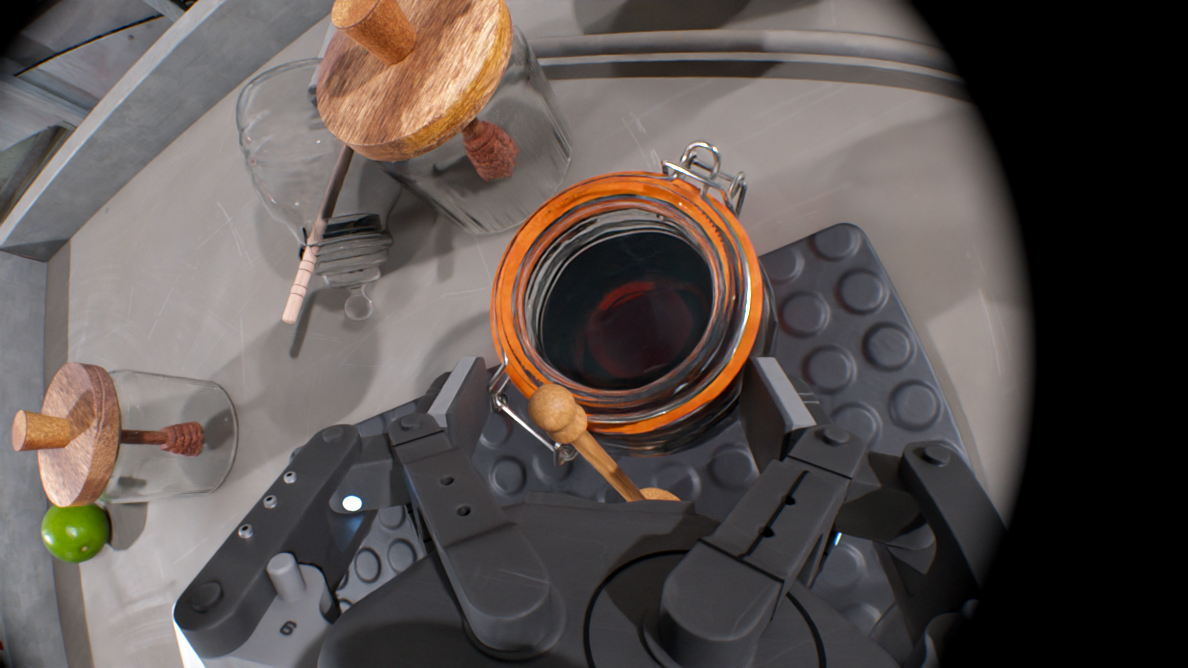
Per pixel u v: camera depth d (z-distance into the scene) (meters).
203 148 0.456
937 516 0.072
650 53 0.249
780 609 0.064
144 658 0.390
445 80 0.184
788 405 0.108
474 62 0.179
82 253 0.555
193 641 0.071
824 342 0.201
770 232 0.222
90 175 0.495
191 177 0.457
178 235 0.450
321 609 0.083
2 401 0.506
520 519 0.087
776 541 0.068
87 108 1.208
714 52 0.233
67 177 0.487
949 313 0.182
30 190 0.513
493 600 0.063
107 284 0.508
